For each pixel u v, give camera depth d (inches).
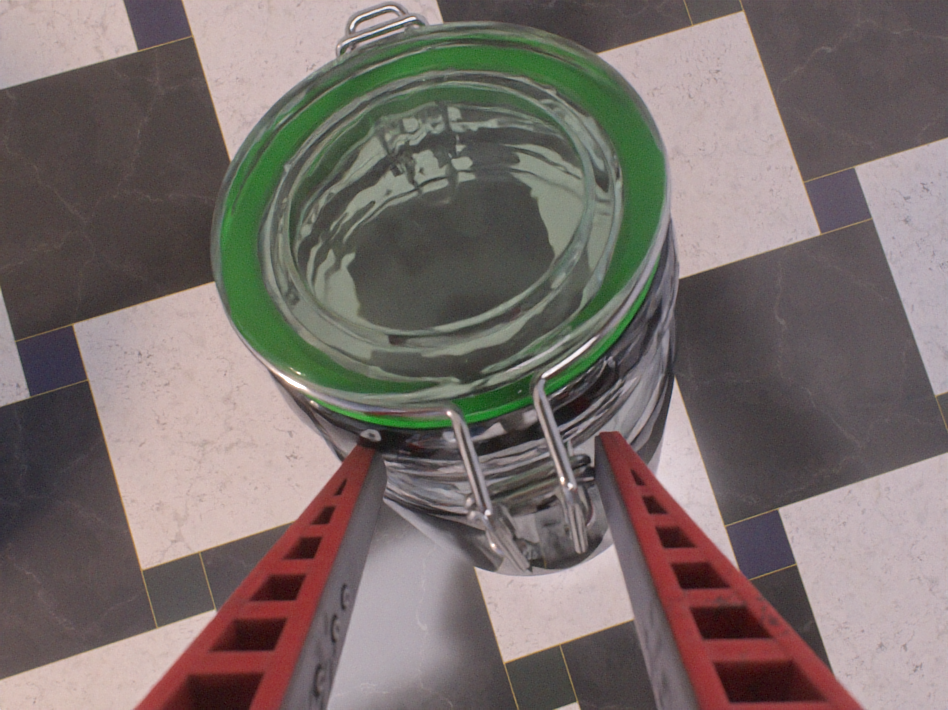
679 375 14.40
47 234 14.15
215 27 14.58
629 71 14.83
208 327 14.13
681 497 14.22
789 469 14.34
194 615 13.72
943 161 14.92
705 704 2.77
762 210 14.71
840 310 14.61
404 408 4.58
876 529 14.31
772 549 14.21
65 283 14.10
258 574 3.77
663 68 14.86
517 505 5.39
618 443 5.16
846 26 15.07
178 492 13.88
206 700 3.13
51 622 13.62
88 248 14.16
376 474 5.07
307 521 4.29
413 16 6.34
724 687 3.05
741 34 14.97
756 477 14.30
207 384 14.05
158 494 13.86
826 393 14.48
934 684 14.12
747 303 14.55
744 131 14.82
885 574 14.25
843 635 14.13
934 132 14.96
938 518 14.37
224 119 14.45
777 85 14.92
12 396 13.90
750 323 14.53
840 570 14.22
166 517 13.84
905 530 14.33
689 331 14.47
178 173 14.34
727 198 14.70
